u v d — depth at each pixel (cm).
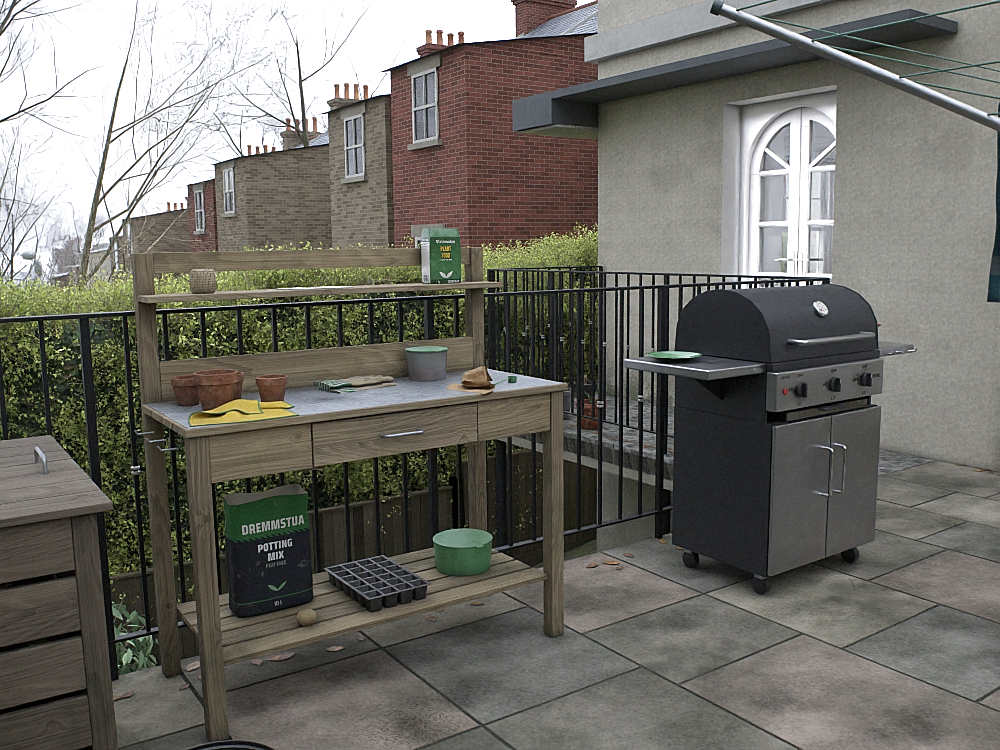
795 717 246.7
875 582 344.8
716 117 656.0
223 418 235.6
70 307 692.6
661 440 396.2
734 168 663.3
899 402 555.7
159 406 257.3
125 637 273.7
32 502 181.0
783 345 321.4
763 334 318.8
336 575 287.0
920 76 524.3
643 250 731.8
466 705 257.0
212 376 242.4
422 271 308.4
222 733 238.2
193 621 263.8
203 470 228.0
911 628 302.4
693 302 345.2
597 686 267.1
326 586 291.1
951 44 506.8
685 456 356.2
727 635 300.7
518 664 282.3
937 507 440.9
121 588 695.6
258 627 259.5
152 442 243.1
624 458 587.5
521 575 299.1
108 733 186.8
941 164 519.1
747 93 630.7
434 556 319.3
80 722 183.3
